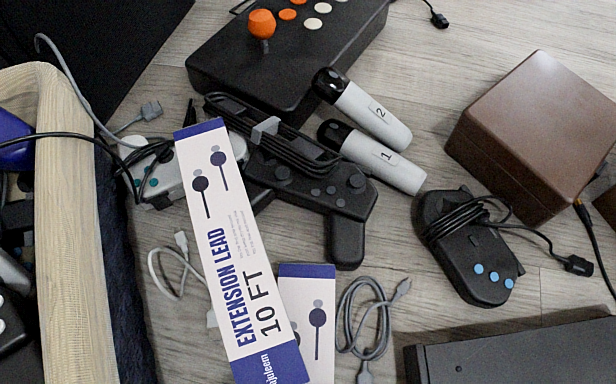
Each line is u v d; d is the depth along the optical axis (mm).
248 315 264
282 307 267
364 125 399
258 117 393
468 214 349
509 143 344
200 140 336
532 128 354
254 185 369
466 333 328
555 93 380
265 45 420
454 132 393
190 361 315
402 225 382
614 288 345
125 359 252
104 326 205
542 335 280
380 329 331
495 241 346
